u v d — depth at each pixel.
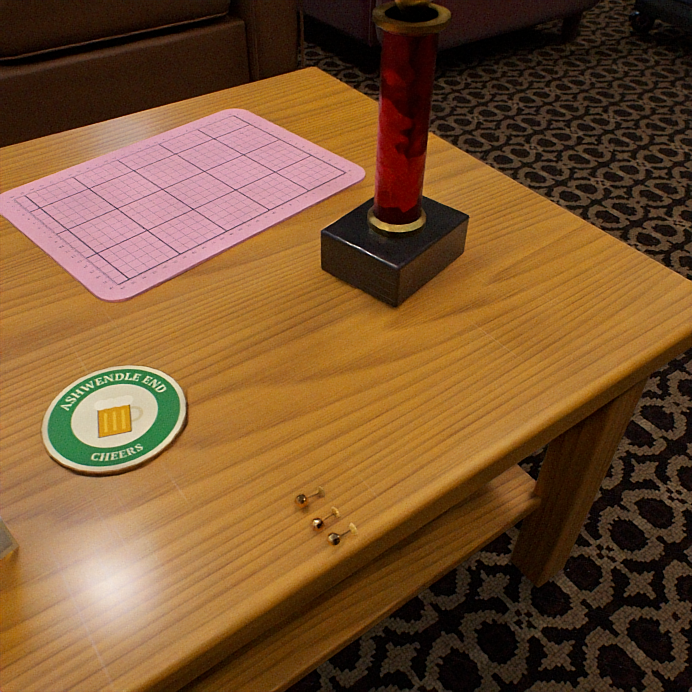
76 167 0.692
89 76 1.359
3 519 0.398
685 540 0.878
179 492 0.412
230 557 0.381
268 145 0.731
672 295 0.556
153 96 1.460
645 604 0.814
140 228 0.613
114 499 0.408
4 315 0.529
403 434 0.447
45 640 0.347
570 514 0.721
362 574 0.679
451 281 0.566
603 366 0.495
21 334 0.513
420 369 0.491
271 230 0.618
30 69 1.291
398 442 0.442
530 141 1.678
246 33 1.513
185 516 0.400
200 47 1.462
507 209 0.648
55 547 0.385
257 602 0.363
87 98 1.380
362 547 0.391
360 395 0.472
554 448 0.693
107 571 0.374
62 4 1.249
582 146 1.661
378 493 0.413
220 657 0.362
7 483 0.416
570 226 0.628
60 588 0.367
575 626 0.794
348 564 0.392
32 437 0.442
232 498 0.410
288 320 0.528
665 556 0.861
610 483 0.941
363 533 0.393
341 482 0.419
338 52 2.092
